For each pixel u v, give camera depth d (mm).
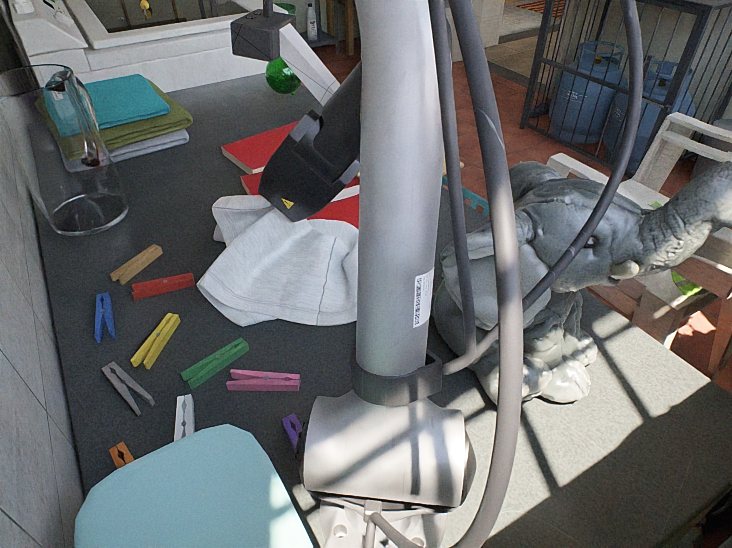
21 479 331
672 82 2095
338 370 540
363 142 258
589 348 523
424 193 258
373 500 347
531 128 2841
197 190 822
